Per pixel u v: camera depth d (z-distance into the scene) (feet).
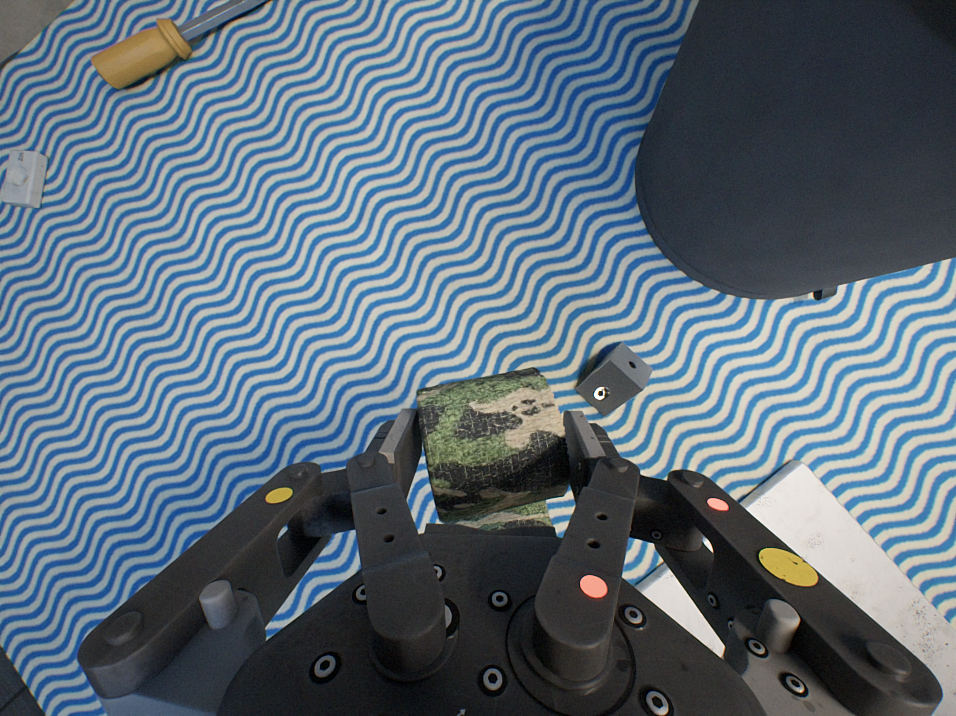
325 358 1.310
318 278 1.325
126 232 1.393
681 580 0.326
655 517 0.342
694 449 1.199
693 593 0.311
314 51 1.365
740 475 1.184
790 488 1.130
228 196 1.367
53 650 1.343
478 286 1.278
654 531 0.346
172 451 1.340
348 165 1.335
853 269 0.842
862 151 0.569
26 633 1.354
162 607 0.224
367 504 0.286
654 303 1.229
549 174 1.276
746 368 1.197
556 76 1.289
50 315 1.403
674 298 1.225
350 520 0.365
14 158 1.394
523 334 1.259
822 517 1.120
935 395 1.150
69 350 1.390
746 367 1.197
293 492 0.326
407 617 0.191
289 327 1.326
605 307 1.241
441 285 1.289
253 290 1.343
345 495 0.355
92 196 1.411
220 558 0.258
